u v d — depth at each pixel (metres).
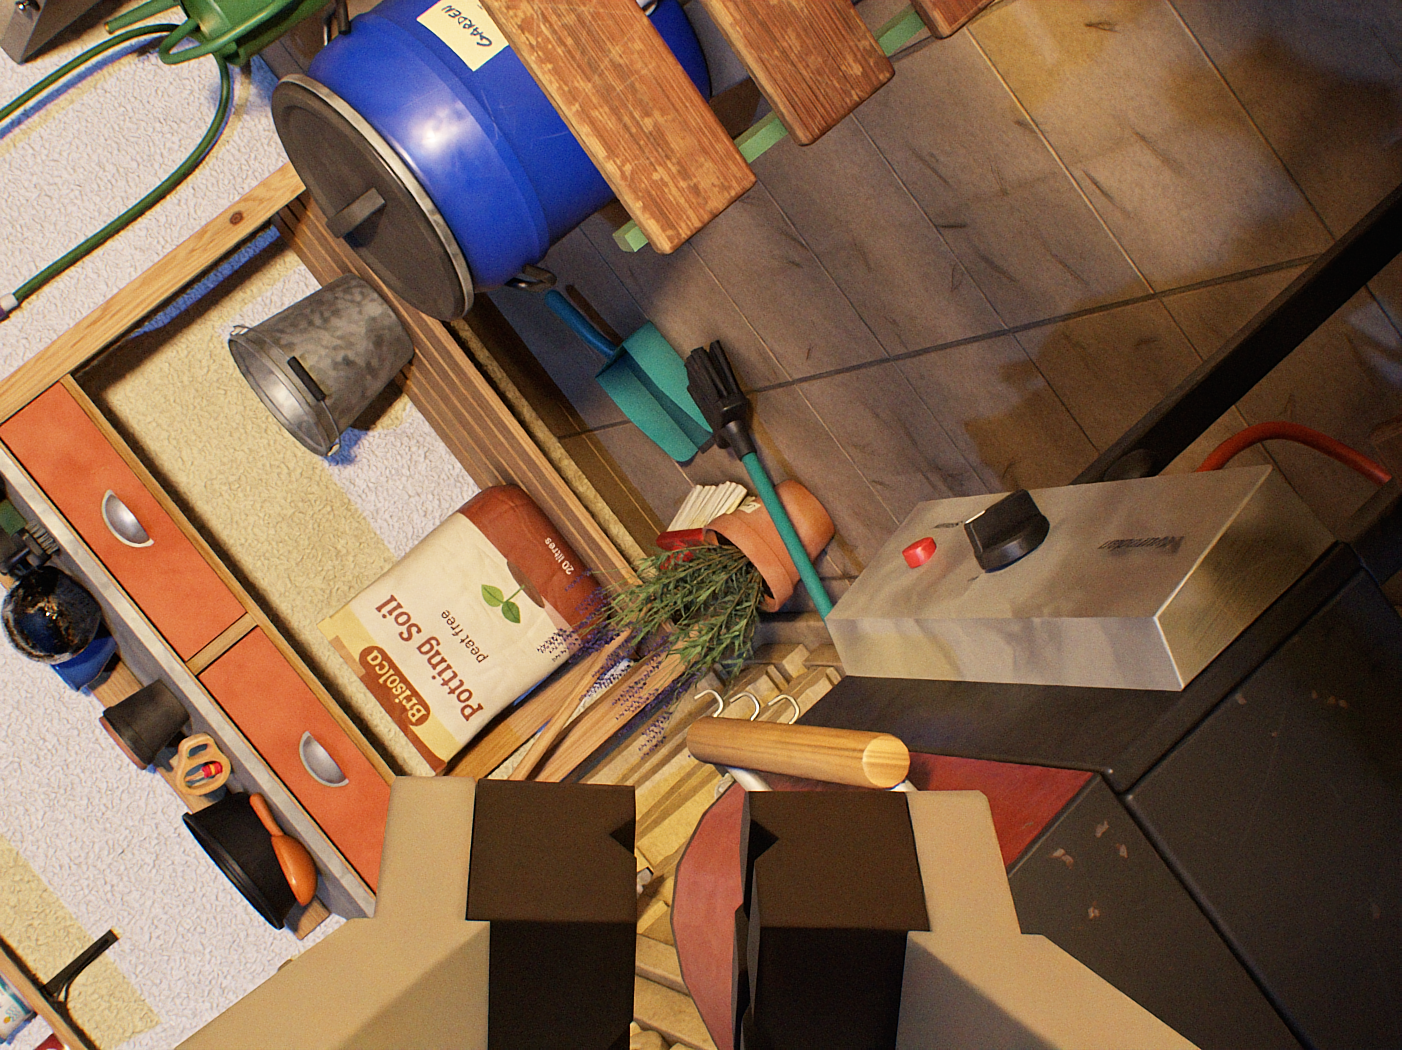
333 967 0.139
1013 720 1.375
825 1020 0.148
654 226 1.112
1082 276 2.769
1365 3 2.095
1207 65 2.327
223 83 4.471
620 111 1.104
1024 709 1.378
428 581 4.341
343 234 2.747
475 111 2.624
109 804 4.450
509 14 1.084
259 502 4.551
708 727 1.500
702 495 4.184
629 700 4.271
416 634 4.358
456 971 0.142
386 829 0.152
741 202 3.348
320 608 4.581
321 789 4.086
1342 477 2.626
